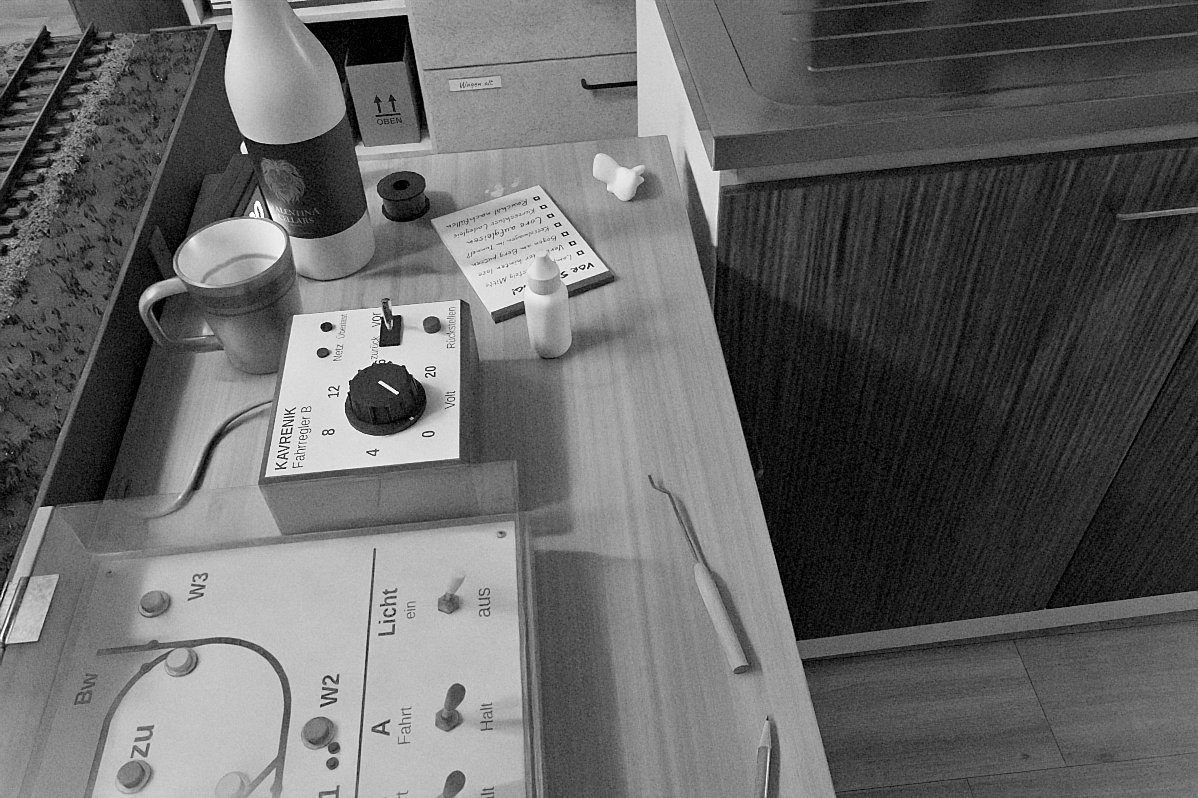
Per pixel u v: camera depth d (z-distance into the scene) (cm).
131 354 76.6
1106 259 92.2
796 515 115.9
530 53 210.4
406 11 203.8
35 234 81.3
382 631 56.0
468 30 205.6
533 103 218.9
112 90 97.2
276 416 64.3
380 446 62.2
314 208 78.2
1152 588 138.3
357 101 221.6
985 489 116.5
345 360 67.6
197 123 96.3
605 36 209.3
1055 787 131.9
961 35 89.1
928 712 139.7
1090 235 89.8
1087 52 86.2
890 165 83.8
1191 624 147.3
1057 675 142.7
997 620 143.8
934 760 135.0
